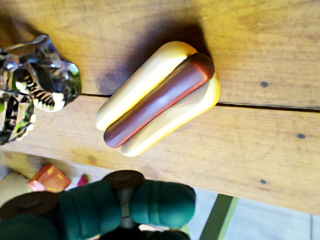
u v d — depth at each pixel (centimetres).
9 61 29.6
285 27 23.5
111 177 11.0
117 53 31.7
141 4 27.6
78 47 33.7
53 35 34.4
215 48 26.7
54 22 33.3
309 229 152.2
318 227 149.1
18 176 69.8
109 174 11.3
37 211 9.1
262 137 29.6
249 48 25.5
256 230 169.1
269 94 26.9
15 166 69.9
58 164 61.6
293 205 32.4
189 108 25.7
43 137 46.6
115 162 42.1
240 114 29.2
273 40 24.4
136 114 29.6
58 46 34.9
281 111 27.3
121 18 29.3
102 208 9.9
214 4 24.8
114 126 31.4
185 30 27.1
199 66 22.7
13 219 8.7
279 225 159.5
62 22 32.8
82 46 33.4
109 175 11.2
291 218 153.4
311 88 25.1
